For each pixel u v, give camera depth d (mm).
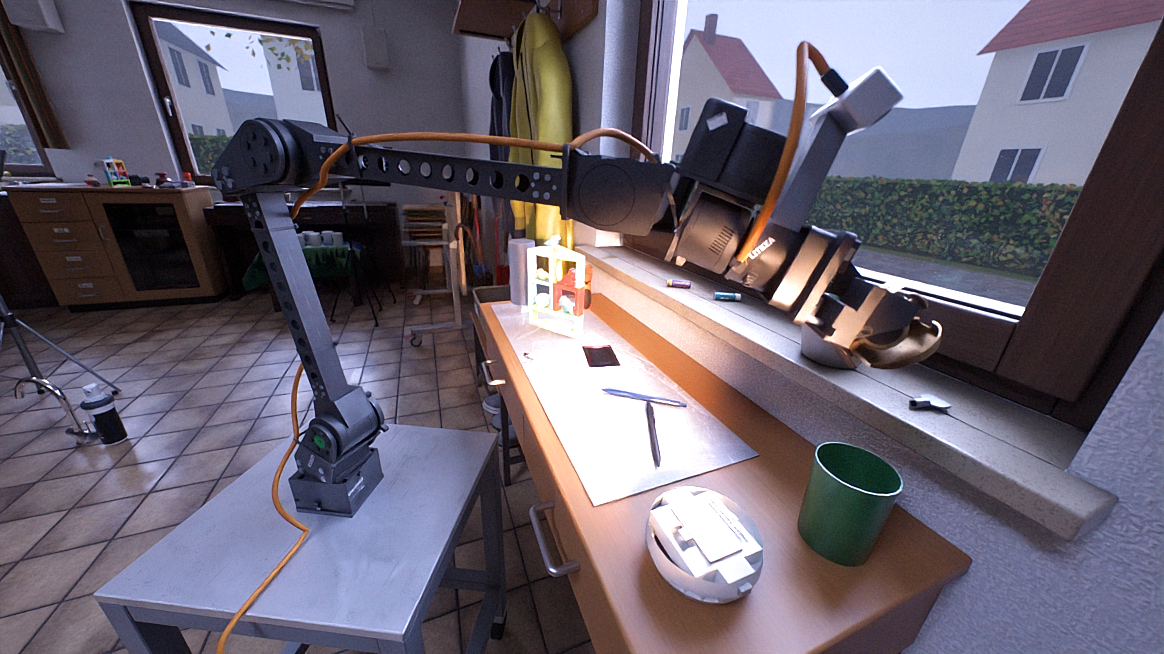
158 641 547
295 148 422
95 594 499
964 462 345
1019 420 396
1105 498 300
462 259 2380
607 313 1020
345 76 3503
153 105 3116
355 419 581
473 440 803
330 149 413
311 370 555
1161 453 284
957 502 402
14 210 2770
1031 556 355
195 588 510
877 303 246
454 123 3951
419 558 560
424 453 762
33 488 1417
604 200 317
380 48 3372
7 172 2965
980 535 388
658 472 484
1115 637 313
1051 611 346
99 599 501
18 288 2911
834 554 379
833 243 269
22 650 962
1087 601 325
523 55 1222
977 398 434
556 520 537
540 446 530
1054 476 321
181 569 532
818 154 277
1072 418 389
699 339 770
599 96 1069
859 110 237
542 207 1237
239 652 973
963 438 365
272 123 411
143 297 3031
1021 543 360
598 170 311
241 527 596
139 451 1611
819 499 379
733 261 303
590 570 379
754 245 295
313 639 493
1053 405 401
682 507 385
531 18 1142
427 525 611
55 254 2768
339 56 3440
